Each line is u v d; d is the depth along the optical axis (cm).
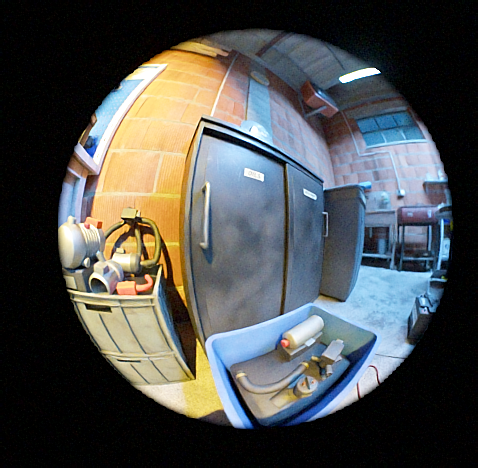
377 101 84.5
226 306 36.7
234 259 39.2
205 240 27.8
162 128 44.2
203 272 32.7
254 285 44.2
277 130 106.3
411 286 47.7
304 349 27.8
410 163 81.7
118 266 19.8
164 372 14.5
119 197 35.1
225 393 9.3
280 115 112.0
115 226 30.3
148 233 46.4
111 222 32.7
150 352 14.7
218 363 19.8
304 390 10.2
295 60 99.7
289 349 27.6
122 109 19.2
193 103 52.5
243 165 41.1
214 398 13.2
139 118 32.5
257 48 72.7
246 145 41.5
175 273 54.7
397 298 46.6
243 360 28.7
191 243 30.9
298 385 12.2
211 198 34.4
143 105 30.4
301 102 165.5
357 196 64.1
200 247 32.5
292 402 9.0
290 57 92.2
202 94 54.7
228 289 37.5
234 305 38.6
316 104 127.3
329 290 83.0
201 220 32.7
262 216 46.5
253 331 32.2
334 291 79.1
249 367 23.6
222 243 36.6
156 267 40.2
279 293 53.5
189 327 51.5
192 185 30.8
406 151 81.3
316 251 72.2
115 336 9.2
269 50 78.3
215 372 14.7
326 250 87.4
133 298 15.8
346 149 191.2
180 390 12.2
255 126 58.5
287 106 125.7
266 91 96.0
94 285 10.4
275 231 50.9
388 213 110.5
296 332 29.3
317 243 72.9
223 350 26.8
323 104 122.6
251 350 30.7
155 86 29.1
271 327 35.2
